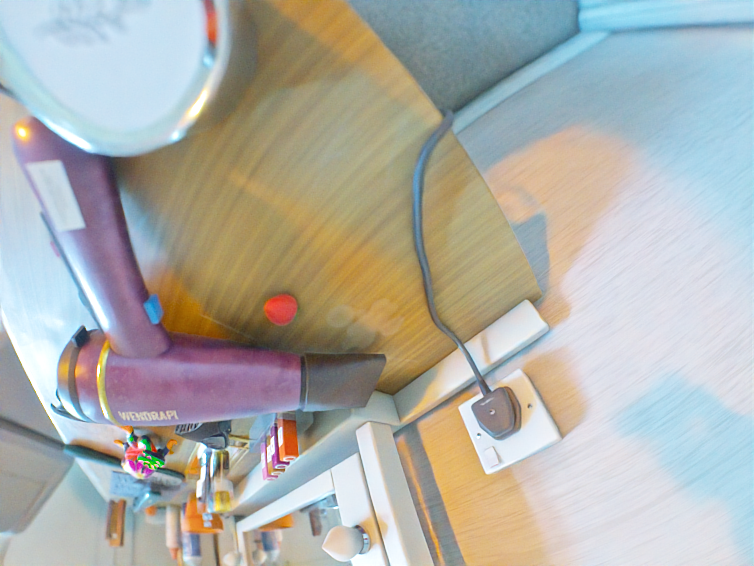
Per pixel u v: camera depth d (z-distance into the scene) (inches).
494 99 18.78
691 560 5.02
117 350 3.95
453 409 13.33
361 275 7.43
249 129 3.18
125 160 2.30
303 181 4.60
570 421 9.63
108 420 4.06
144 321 4.14
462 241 7.47
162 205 3.43
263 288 6.49
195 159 3.11
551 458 9.71
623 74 10.07
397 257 7.30
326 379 8.11
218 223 4.49
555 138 13.30
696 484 5.82
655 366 7.88
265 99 2.83
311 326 8.38
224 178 3.75
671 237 7.95
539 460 10.00
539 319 10.12
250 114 2.95
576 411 9.58
